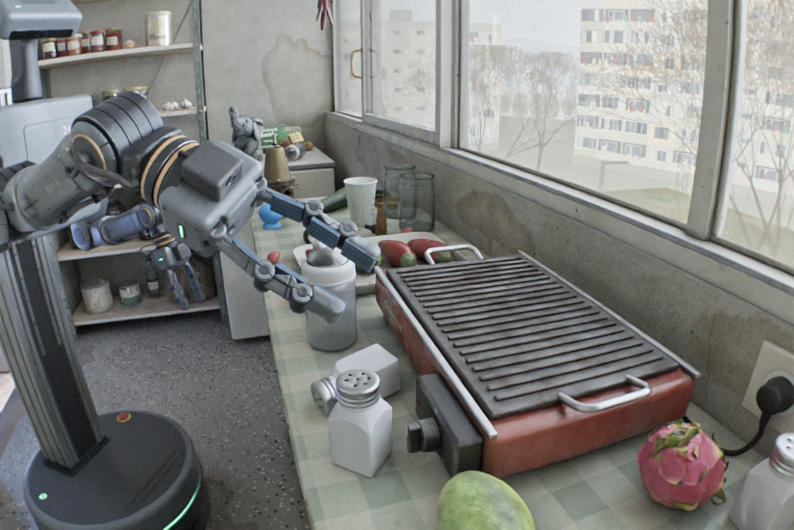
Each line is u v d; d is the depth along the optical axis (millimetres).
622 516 384
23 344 993
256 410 1864
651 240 603
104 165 360
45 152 837
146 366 2124
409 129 1453
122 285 2441
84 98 935
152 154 359
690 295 538
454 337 532
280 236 1142
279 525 1335
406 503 415
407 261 902
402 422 526
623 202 721
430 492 428
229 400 1918
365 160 1918
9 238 530
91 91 2223
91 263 2502
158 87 2334
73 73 2160
